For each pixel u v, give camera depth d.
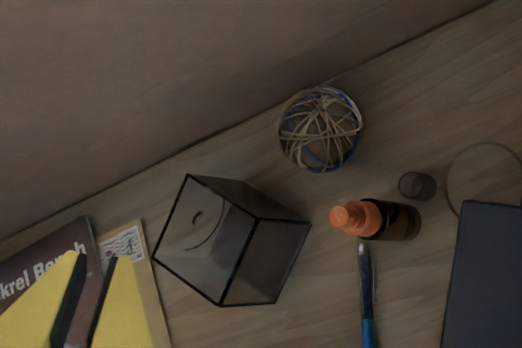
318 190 0.689
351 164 0.674
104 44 0.542
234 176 0.738
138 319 0.185
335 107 0.636
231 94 0.680
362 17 0.599
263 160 0.722
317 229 0.686
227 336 0.727
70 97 0.607
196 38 0.567
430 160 0.635
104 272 0.809
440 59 0.637
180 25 0.544
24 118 0.622
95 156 0.739
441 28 0.639
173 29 0.546
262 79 0.665
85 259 0.206
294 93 0.712
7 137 0.648
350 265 0.666
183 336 0.755
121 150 0.741
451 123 0.628
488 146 0.610
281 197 0.709
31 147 0.680
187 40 0.567
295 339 0.689
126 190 0.810
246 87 0.673
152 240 0.785
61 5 0.482
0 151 0.671
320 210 0.686
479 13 0.622
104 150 0.730
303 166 0.657
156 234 0.783
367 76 0.672
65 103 0.615
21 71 0.548
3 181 0.740
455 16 0.637
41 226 0.874
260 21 0.567
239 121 0.745
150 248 0.786
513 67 0.604
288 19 0.574
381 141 0.660
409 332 0.632
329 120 0.627
